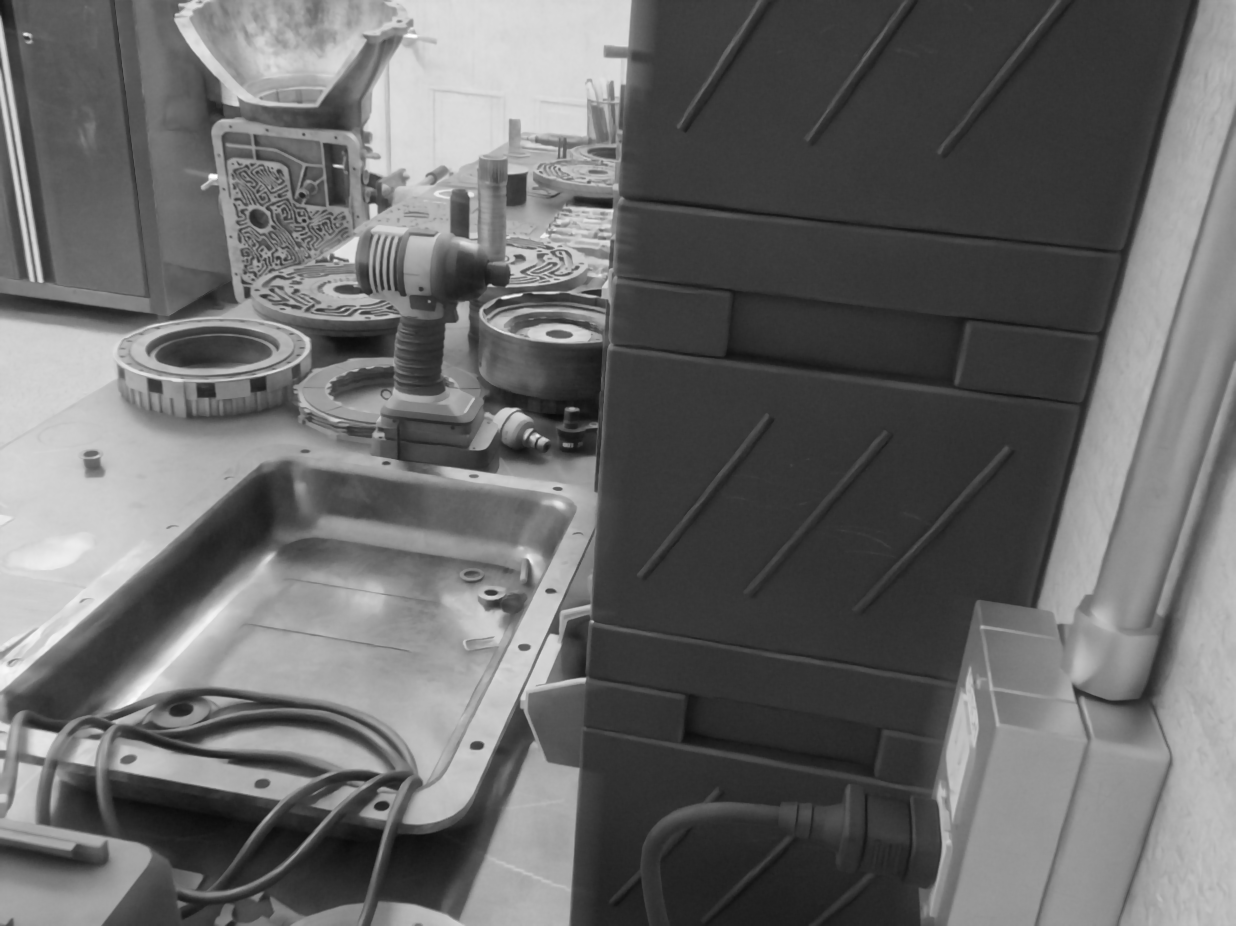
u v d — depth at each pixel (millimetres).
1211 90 391
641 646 574
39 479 1105
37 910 563
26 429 3217
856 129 456
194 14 2504
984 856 356
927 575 529
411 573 994
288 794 652
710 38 453
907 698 558
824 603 545
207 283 4017
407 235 1054
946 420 498
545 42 3691
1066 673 361
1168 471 324
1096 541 446
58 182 3688
